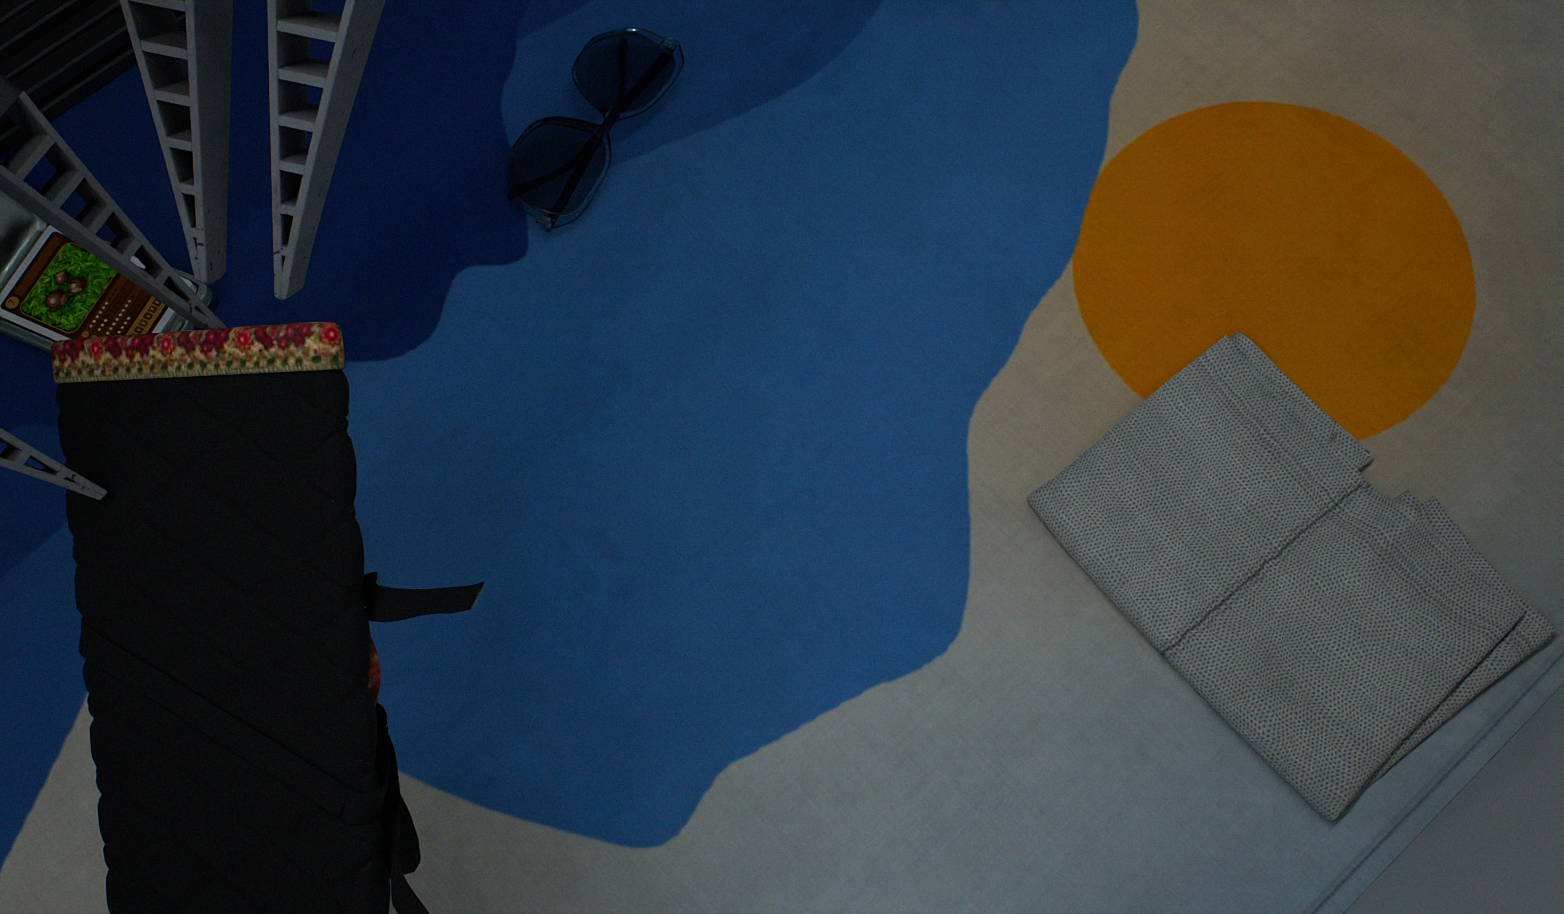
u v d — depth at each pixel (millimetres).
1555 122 840
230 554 484
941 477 770
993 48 864
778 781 715
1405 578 738
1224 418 770
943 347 796
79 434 511
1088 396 785
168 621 501
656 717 727
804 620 743
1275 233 818
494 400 789
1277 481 757
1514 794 632
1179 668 723
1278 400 773
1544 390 782
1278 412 771
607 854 705
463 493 770
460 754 722
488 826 710
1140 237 818
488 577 754
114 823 525
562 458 777
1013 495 765
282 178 430
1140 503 754
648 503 767
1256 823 706
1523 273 806
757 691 731
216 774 499
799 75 859
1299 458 761
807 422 782
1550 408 778
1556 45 858
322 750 475
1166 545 746
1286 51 859
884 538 758
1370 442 773
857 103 852
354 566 468
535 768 719
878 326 801
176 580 497
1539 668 730
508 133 848
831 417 783
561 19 875
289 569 474
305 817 483
